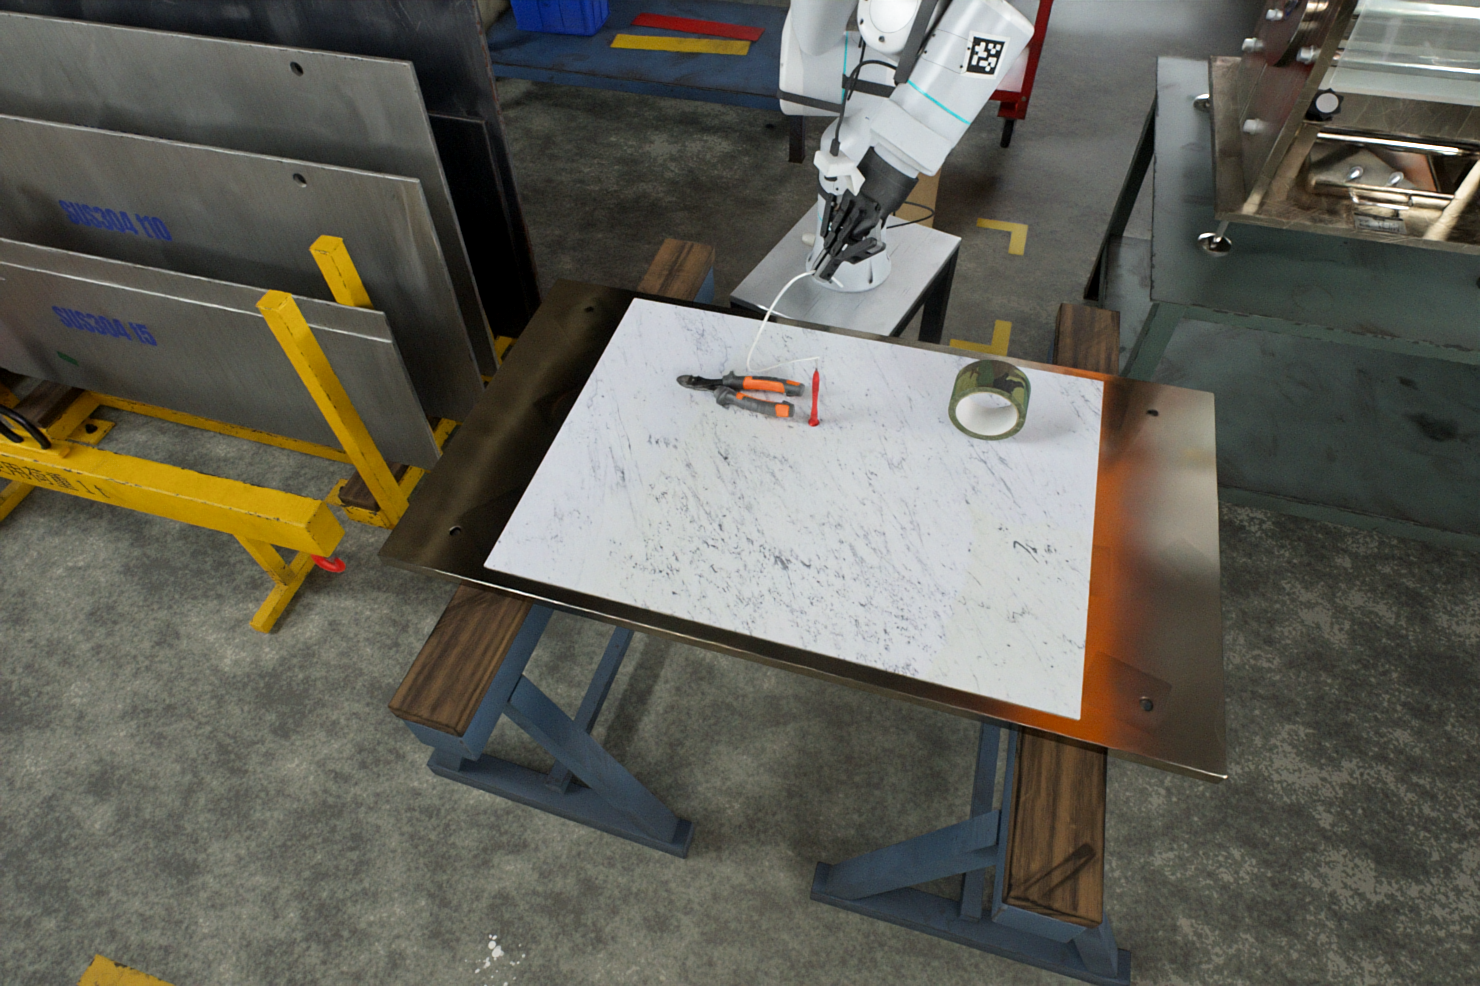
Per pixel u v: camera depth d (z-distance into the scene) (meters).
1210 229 1.508
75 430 2.163
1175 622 1.025
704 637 1.037
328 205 1.642
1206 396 1.241
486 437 1.246
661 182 2.740
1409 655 1.673
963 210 2.591
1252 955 1.374
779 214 2.614
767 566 1.091
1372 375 1.871
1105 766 0.948
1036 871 0.885
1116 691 0.976
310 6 1.694
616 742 1.627
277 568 1.786
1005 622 1.030
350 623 1.806
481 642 1.070
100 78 1.785
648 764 1.599
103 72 1.771
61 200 1.867
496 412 1.275
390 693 1.706
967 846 1.058
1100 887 0.874
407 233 1.633
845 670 1.004
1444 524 1.633
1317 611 1.738
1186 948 1.384
